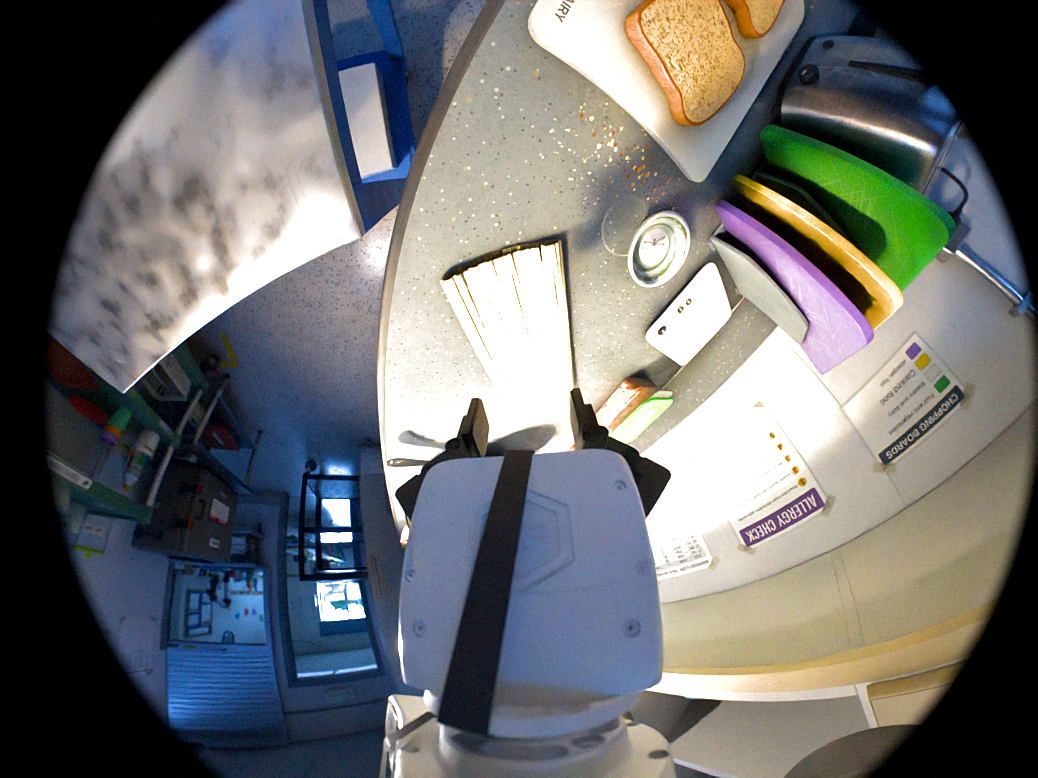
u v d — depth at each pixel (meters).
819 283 0.108
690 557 0.456
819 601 0.132
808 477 0.268
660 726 0.172
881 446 0.152
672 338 0.369
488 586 0.055
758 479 0.359
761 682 0.087
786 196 0.142
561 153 0.131
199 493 0.397
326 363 1.010
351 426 1.446
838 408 0.231
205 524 0.389
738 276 0.272
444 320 0.223
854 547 0.148
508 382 0.322
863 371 0.188
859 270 0.076
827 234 0.089
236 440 0.792
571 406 0.168
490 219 0.162
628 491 0.087
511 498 0.085
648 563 0.063
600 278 0.249
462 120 0.093
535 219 0.175
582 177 0.152
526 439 0.497
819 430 0.261
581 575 0.061
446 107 0.081
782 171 0.129
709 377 0.460
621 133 0.123
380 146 0.321
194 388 0.444
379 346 0.211
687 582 0.445
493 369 0.291
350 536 1.464
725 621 0.253
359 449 1.677
